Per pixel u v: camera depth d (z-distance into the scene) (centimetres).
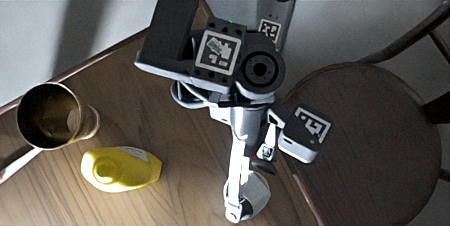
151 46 39.1
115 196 75.9
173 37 39.2
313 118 52.2
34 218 75.7
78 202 75.8
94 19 153.3
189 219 75.7
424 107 104.8
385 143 105.9
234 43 37.7
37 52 152.7
